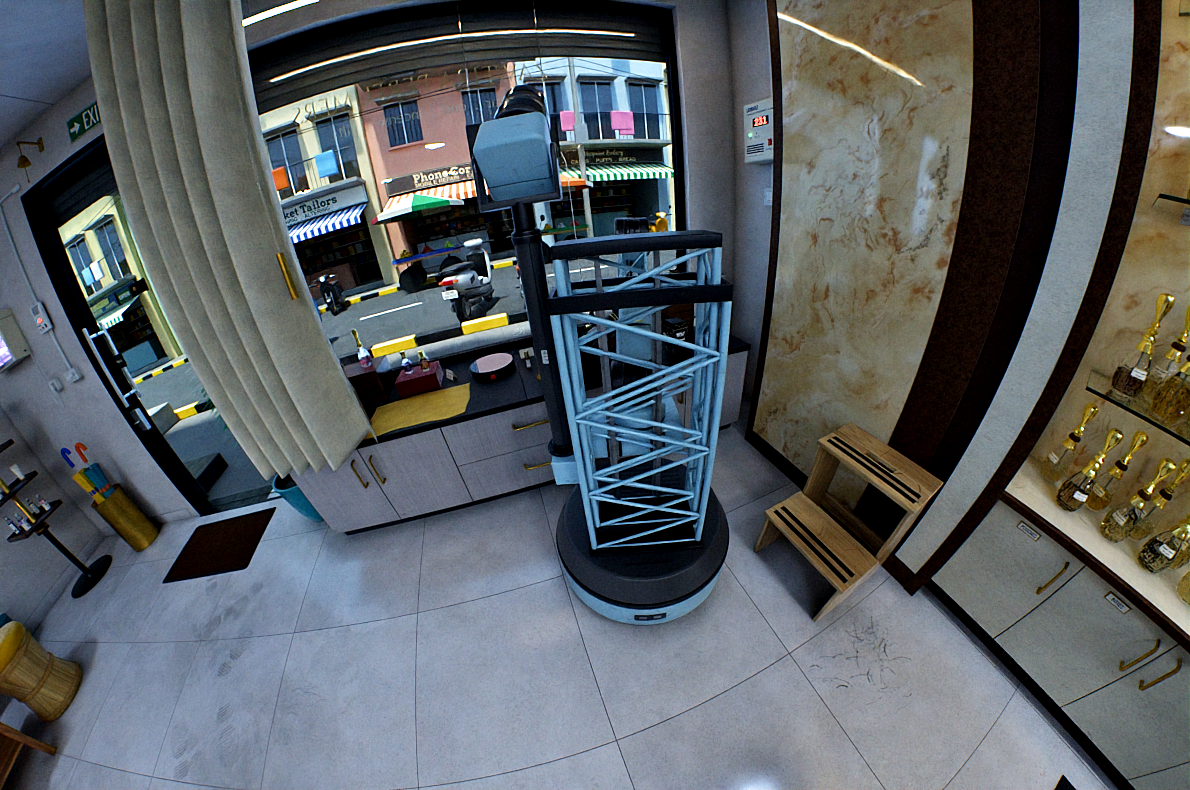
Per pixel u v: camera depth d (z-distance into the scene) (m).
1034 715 0.352
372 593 1.116
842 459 0.873
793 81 0.811
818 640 0.819
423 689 0.810
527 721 0.739
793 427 1.359
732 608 0.982
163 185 0.427
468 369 1.597
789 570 1.059
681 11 1.111
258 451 0.890
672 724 0.702
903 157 0.612
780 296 1.251
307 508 1.362
